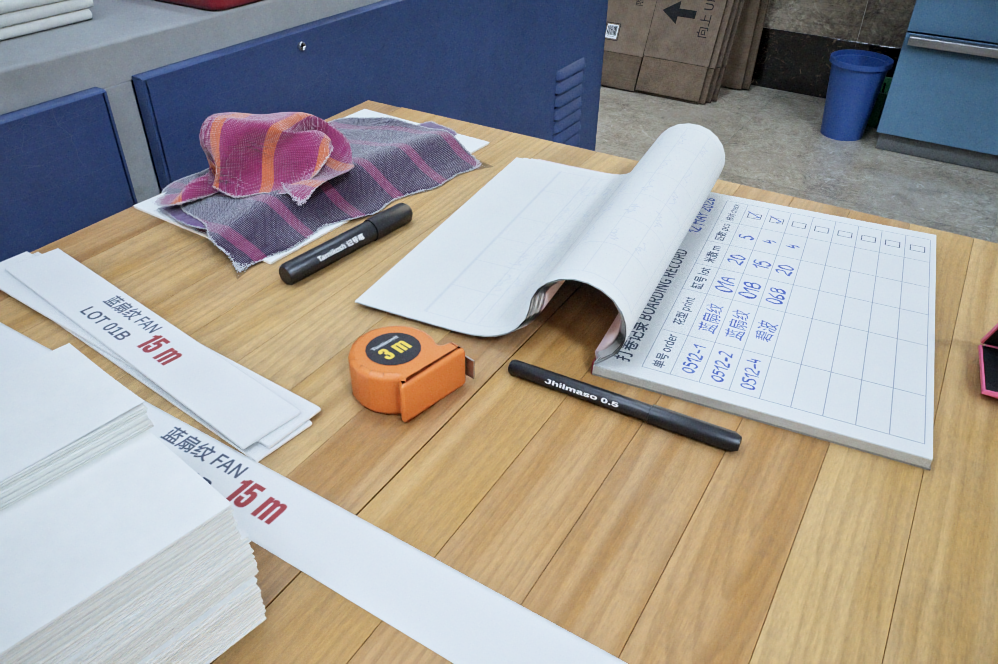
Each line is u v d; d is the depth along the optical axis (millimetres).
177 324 535
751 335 517
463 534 389
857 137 2583
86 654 280
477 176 737
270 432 441
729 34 2795
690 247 614
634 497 410
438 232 634
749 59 2935
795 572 373
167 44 719
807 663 334
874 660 336
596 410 466
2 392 341
